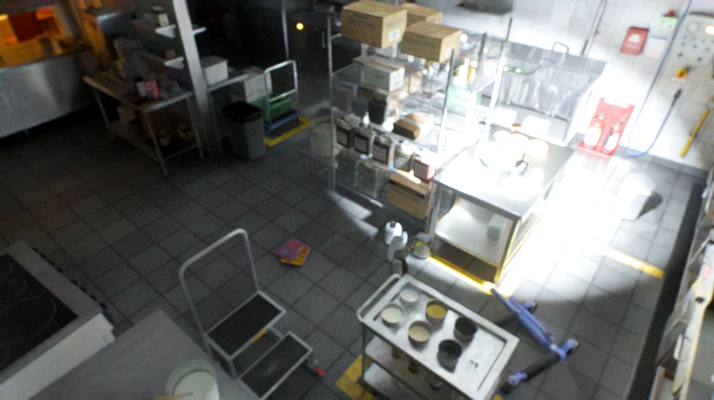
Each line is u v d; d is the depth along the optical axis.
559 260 3.785
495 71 5.031
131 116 5.144
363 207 4.368
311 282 3.580
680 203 4.426
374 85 3.552
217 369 2.110
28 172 4.852
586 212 4.310
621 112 4.986
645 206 4.387
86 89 5.689
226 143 5.368
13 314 2.233
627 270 3.692
